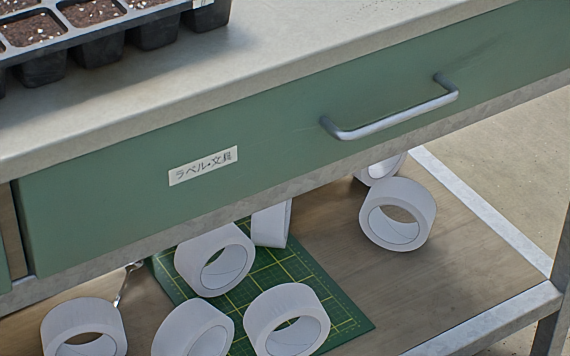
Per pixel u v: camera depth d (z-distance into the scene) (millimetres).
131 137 883
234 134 960
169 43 944
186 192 969
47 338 1356
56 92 891
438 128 1145
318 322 1400
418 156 1778
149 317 1495
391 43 993
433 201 1577
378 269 1576
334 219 1656
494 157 2094
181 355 1337
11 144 838
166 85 901
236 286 1540
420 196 1555
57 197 887
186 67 922
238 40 957
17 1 917
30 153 835
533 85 1196
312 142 1025
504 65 1124
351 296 1533
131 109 875
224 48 946
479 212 1675
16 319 1488
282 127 989
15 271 931
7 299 940
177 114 896
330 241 1619
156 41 934
